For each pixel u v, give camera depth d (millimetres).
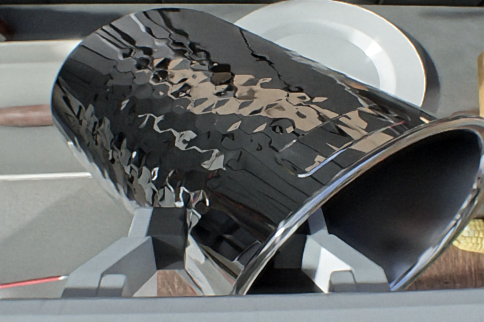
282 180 141
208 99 174
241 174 149
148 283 541
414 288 553
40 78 599
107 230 556
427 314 102
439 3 667
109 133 196
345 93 169
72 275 118
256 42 212
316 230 140
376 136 145
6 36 601
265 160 148
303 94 167
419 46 647
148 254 136
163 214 144
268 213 138
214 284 152
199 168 159
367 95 171
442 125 142
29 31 625
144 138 180
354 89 174
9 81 596
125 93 196
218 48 200
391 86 594
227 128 161
